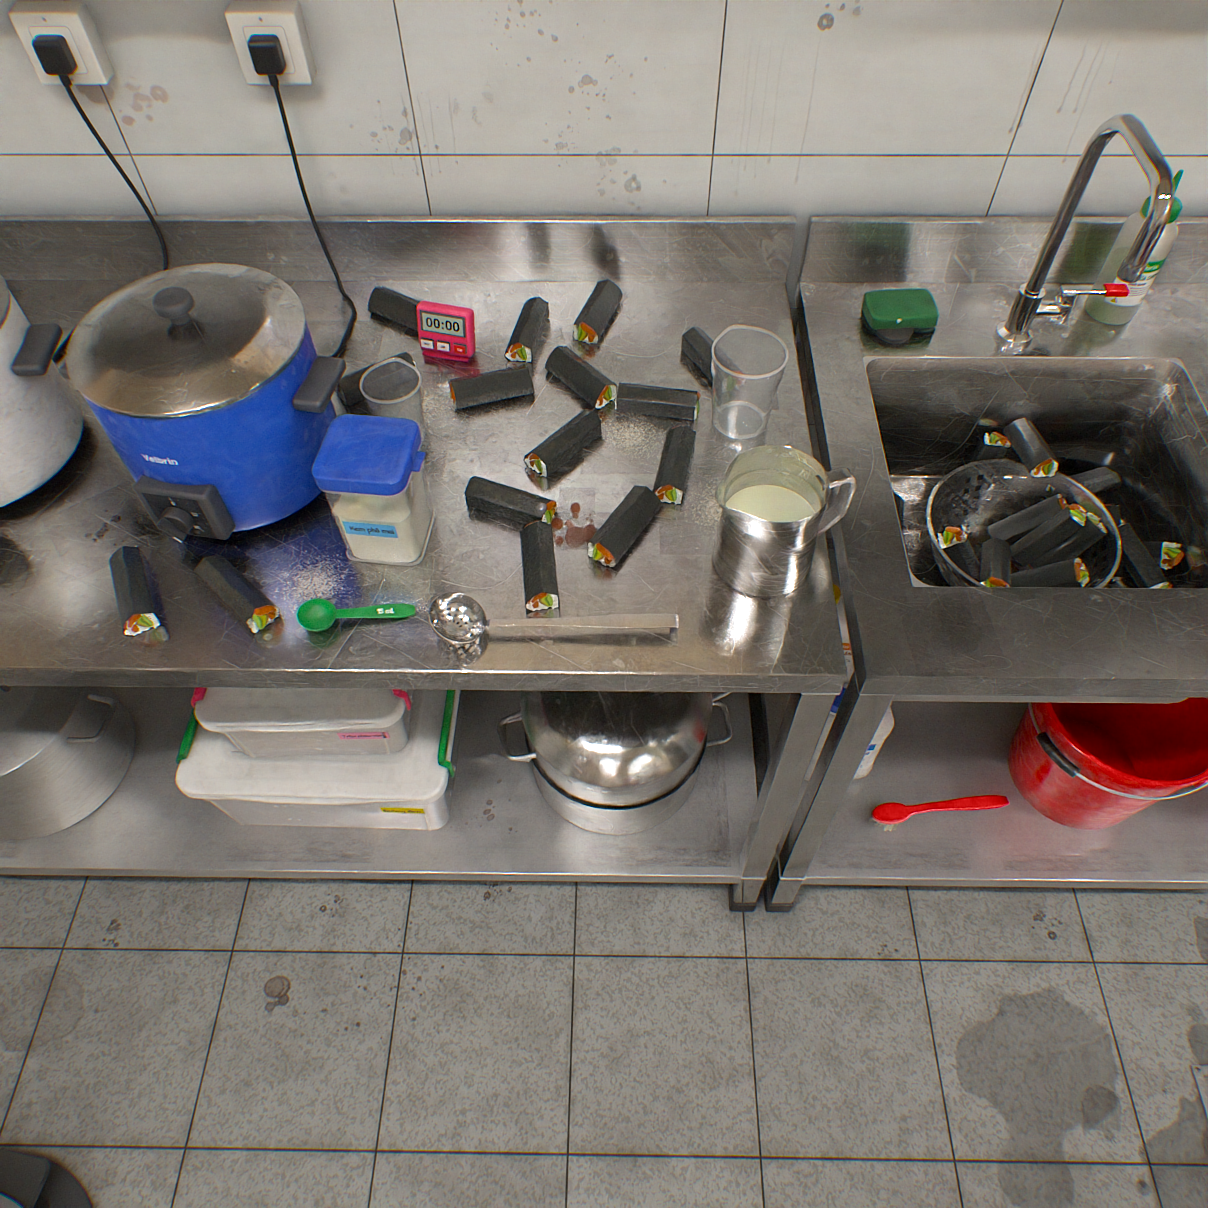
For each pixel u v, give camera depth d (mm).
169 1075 1529
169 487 1033
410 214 1356
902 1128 1477
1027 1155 1455
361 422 1027
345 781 1440
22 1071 1534
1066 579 1265
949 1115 1487
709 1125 1482
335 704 1348
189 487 1033
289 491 1093
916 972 1613
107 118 1248
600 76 1194
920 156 1274
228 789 1432
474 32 1154
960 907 1677
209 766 1457
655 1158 1456
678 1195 1428
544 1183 1438
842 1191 1429
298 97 1222
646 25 1145
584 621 1028
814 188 1314
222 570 1057
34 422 1109
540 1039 1556
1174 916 1665
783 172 1295
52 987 1609
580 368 1250
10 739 1440
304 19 1145
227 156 1289
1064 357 1304
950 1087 1510
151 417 951
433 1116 1492
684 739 1429
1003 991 1594
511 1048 1549
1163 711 1560
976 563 1332
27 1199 1364
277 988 1606
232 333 993
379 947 1644
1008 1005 1581
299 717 1334
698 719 1451
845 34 1150
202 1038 1561
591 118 1238
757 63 1179
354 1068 1533
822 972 1615
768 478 1066
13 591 1081
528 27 1149
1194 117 1226
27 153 1290
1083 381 1337
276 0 1129
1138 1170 1442
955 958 1626
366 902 1690
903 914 1671
